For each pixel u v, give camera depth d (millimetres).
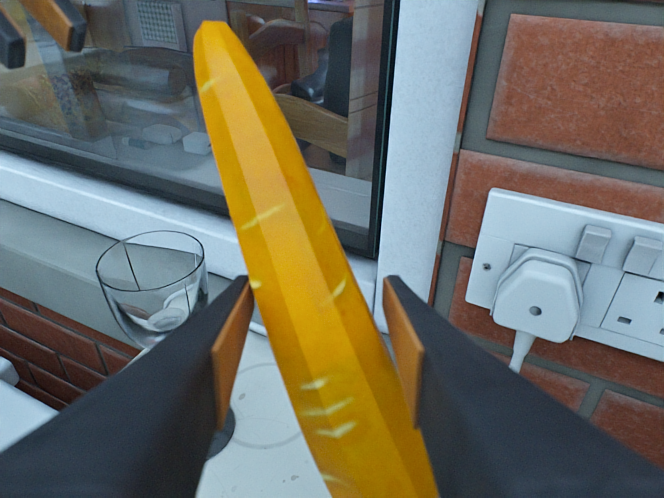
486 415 65
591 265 277
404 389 102
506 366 80
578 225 268
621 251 265
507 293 282
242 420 387
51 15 125
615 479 52
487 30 251
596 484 52
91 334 648
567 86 244
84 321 596
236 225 122
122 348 627
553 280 265
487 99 268
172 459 64
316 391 114
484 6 249
